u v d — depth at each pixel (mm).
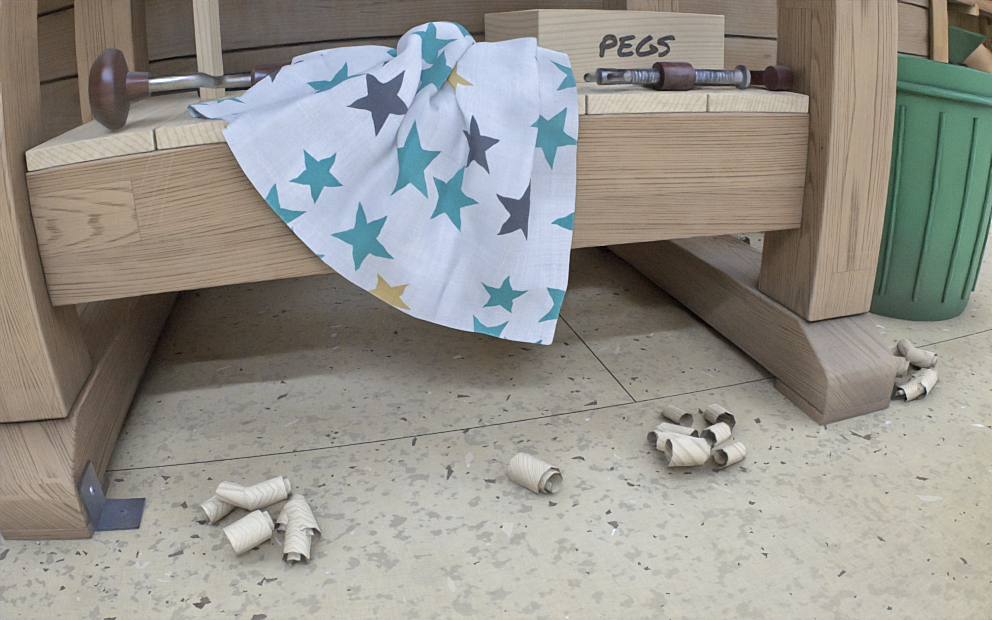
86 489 482
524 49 522
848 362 604
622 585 443
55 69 894
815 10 536
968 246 765
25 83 435
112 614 405
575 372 729
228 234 498
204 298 958
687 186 571
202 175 477
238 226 498
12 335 453
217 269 506
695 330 816
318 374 738
